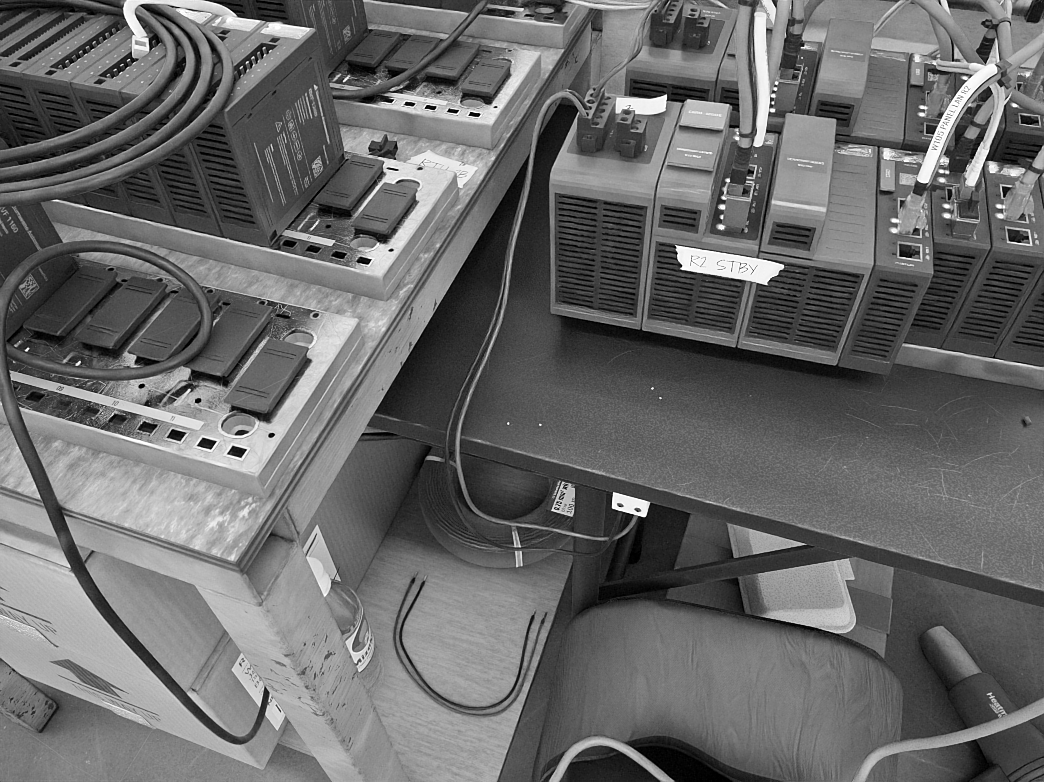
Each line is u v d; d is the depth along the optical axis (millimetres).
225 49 438
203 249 492
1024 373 539
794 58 553
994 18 509
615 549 1072
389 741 655
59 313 434
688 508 509
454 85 586
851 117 558
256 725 678
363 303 467
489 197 582
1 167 403
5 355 364
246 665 721
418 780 797
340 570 870
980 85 446
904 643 1147
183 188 474
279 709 805
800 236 477
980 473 504
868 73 616
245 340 416
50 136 469
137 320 431
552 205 511
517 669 866
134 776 1065
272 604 413
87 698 844
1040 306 504
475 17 626
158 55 448
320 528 803
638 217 499
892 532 479
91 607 544
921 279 473
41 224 433
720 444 525
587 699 706
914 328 542
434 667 870
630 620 714
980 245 484
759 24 405
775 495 498
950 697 1069
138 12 464
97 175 368
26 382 409
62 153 477
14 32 472
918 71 611
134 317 430
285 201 475
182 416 391
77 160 379
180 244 496
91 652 650
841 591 948
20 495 391
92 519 381
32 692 1070
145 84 428
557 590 924
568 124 776
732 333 546
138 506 381
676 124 526
